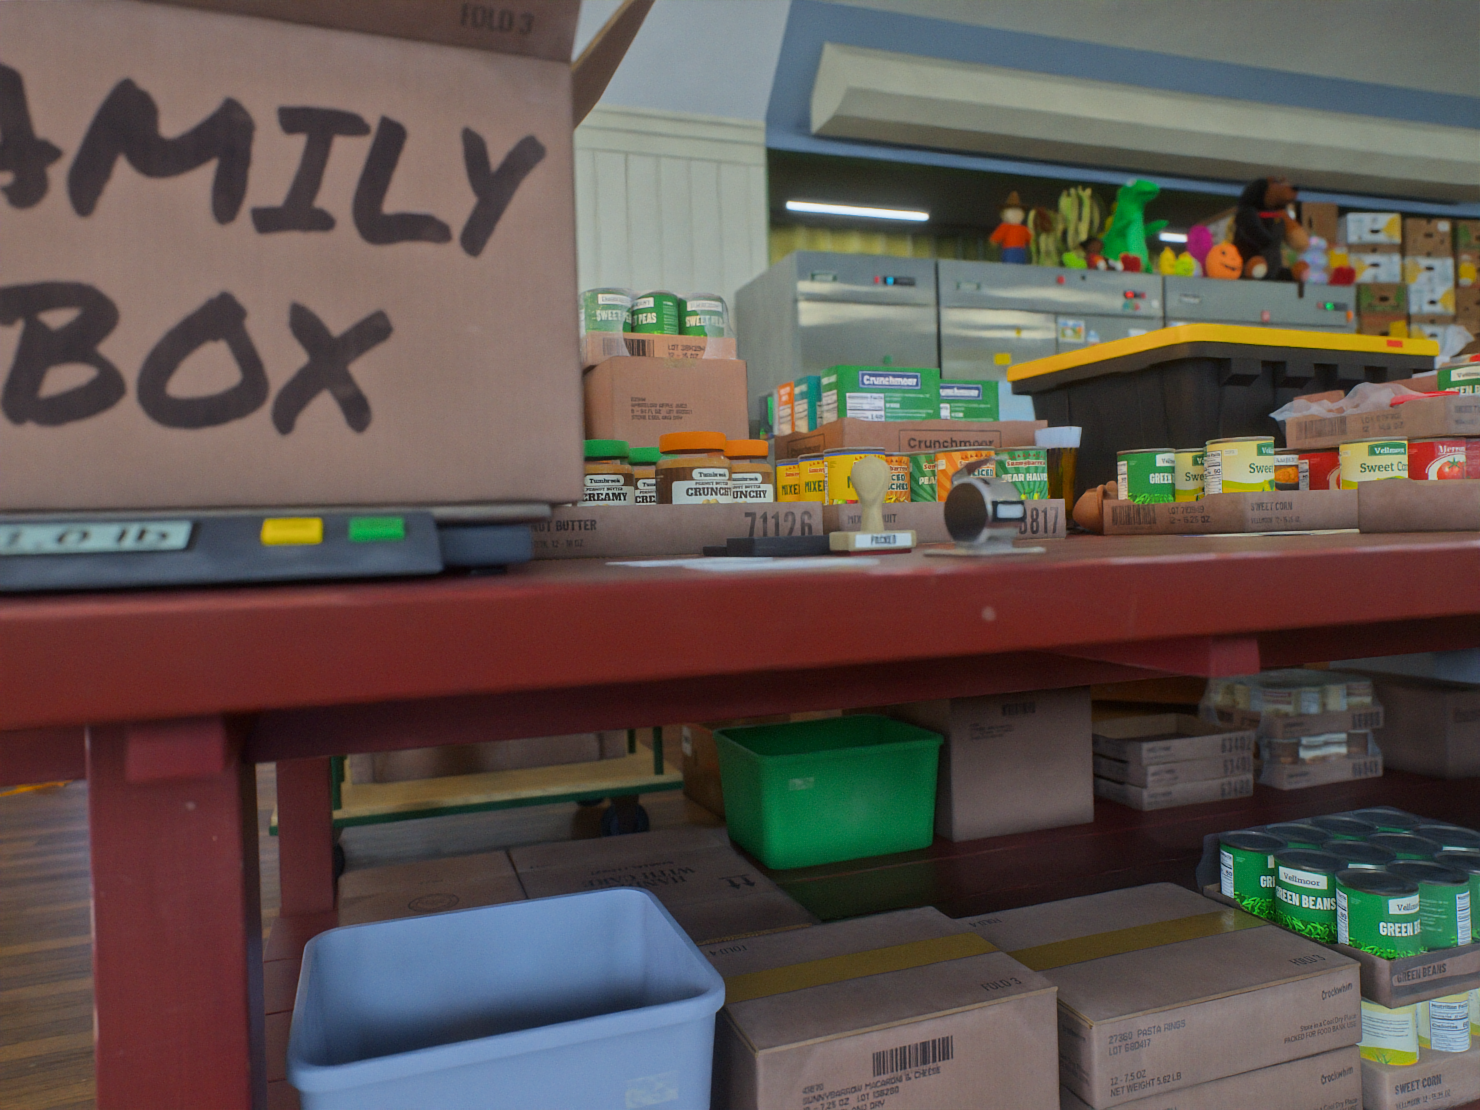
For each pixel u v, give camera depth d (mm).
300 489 520
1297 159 6365
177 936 641
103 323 489
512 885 1670
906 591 483
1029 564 507
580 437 572
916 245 8122
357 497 530
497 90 555
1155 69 6089
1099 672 906
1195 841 1914
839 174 6934
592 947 1019
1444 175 6786
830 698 819
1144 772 2120
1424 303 7127
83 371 486
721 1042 889
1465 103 6893
